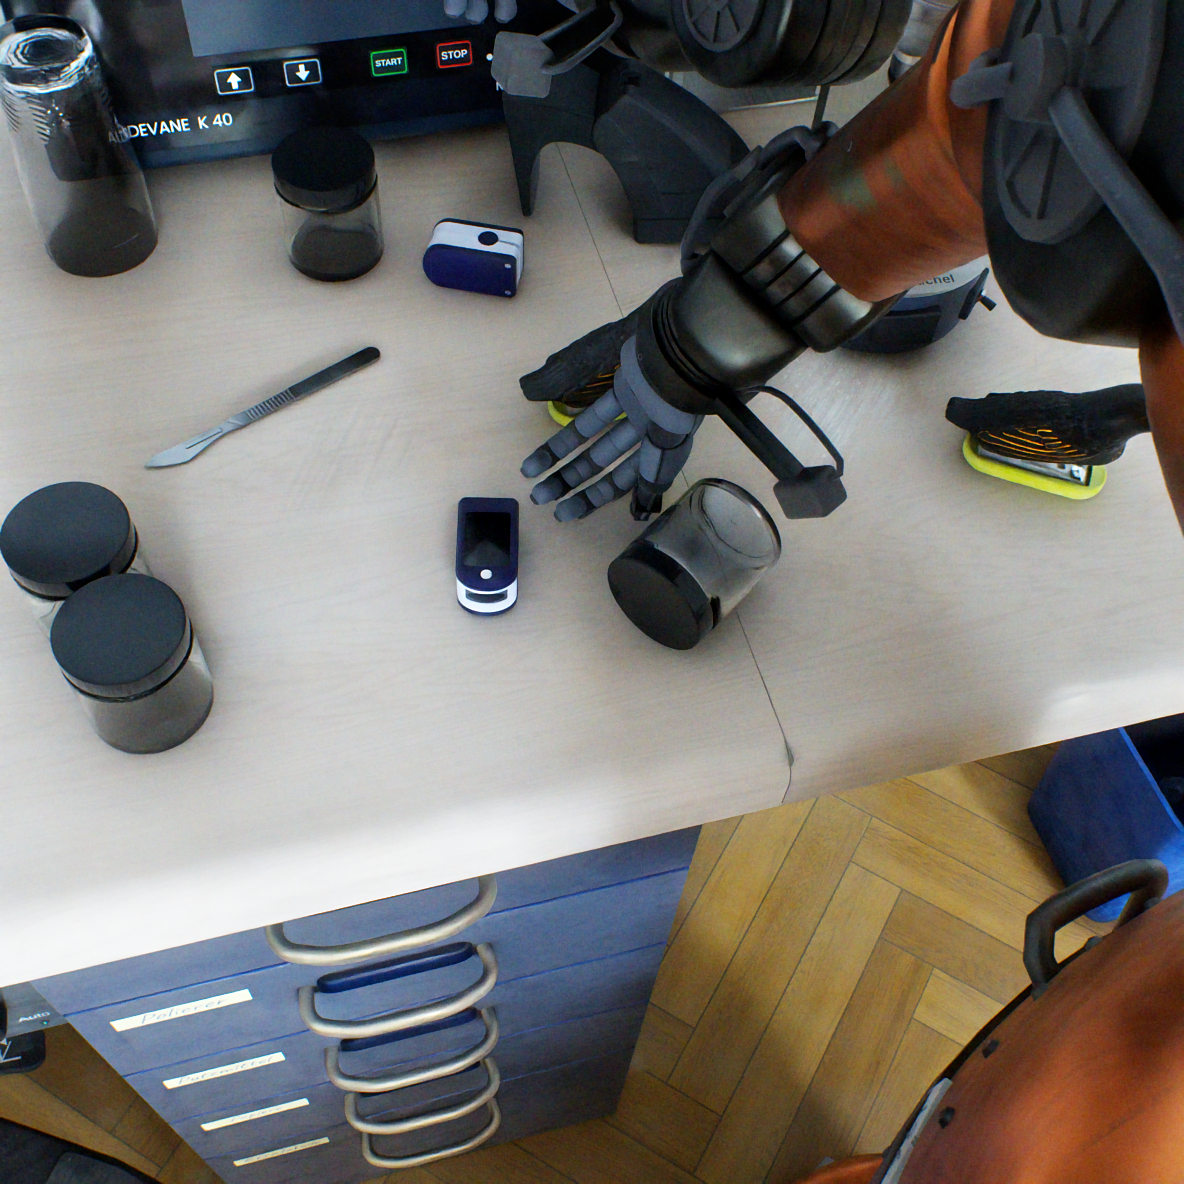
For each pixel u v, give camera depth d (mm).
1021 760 1751
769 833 1677
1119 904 1566
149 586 625
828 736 684
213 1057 902
